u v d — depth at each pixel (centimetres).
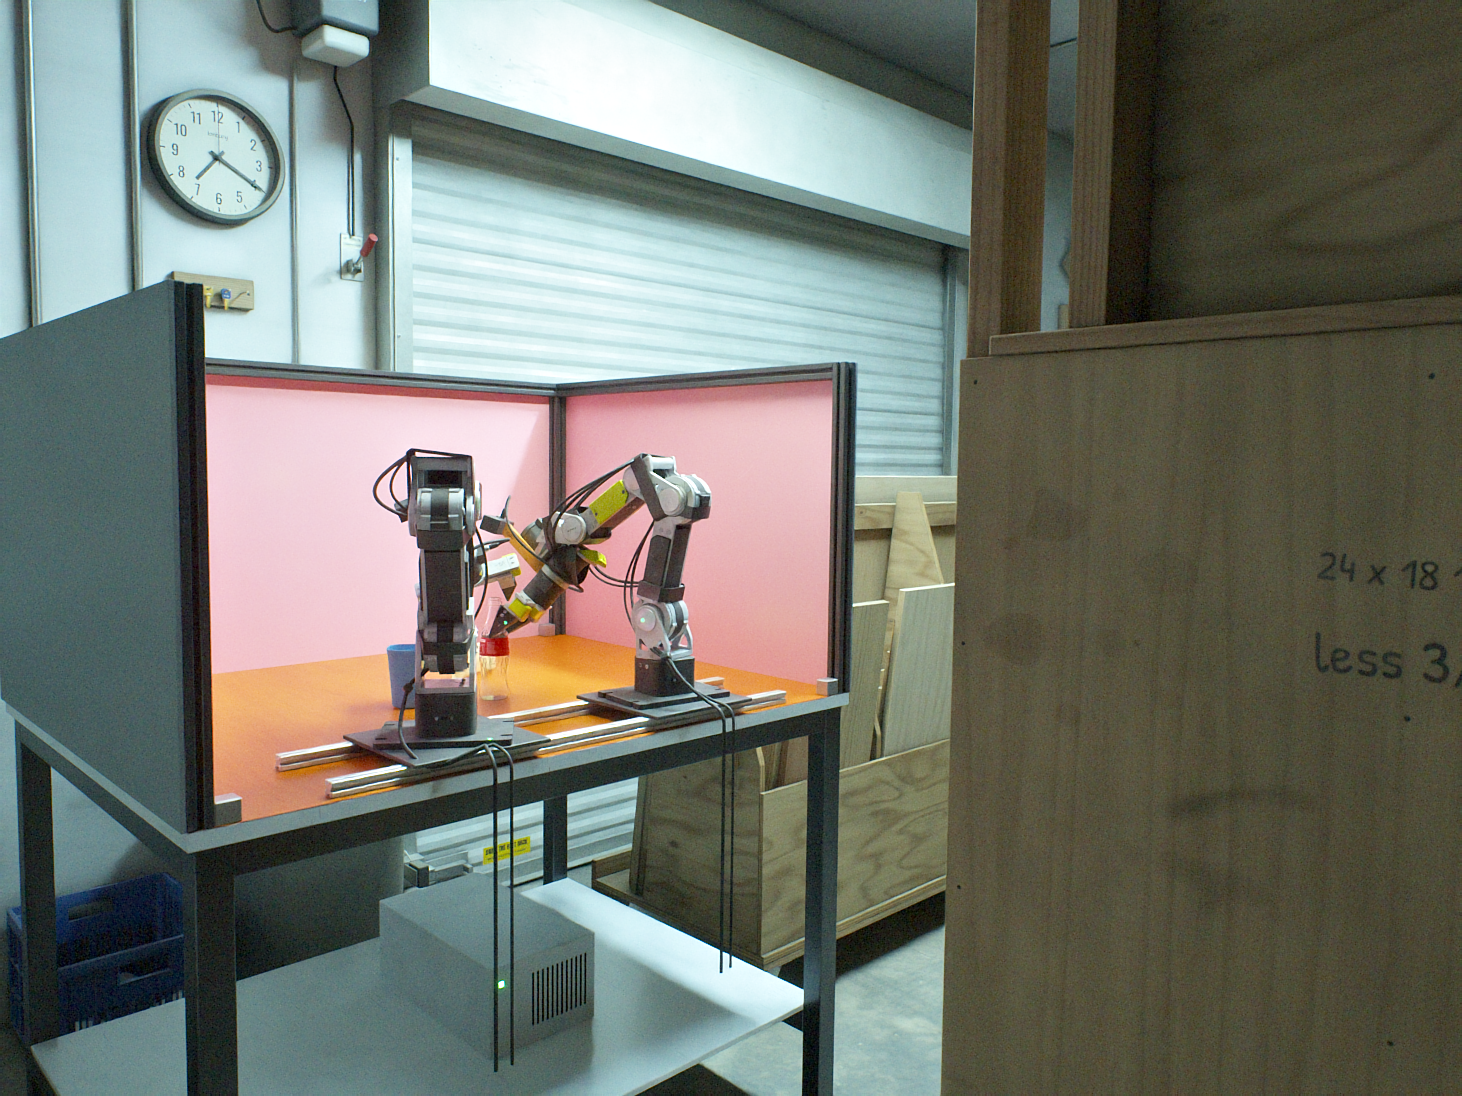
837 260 408.2
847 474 192.3
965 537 105.9
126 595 127.4
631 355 340.4
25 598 164.9
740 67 328.9
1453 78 83.1
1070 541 97.9
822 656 199.7
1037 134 106.2
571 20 285.1
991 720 104.6
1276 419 85.0
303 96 267.1
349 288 278.1
